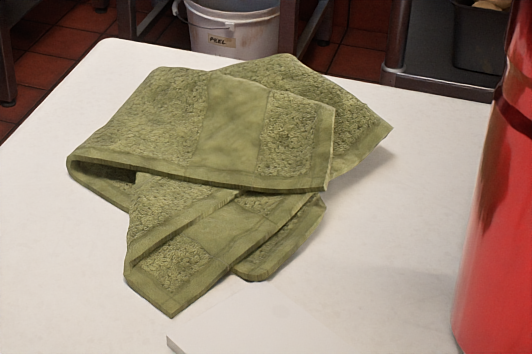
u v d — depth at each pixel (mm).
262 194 490
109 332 423
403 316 422
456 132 550
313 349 403
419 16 1909
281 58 568
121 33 2087
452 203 491
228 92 538
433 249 460
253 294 435
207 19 2021
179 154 516
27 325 430
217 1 2241
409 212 487
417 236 470
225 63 639
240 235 464
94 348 415
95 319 431
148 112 553
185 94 554
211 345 405
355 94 594
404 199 497
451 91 1681
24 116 2116
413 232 473
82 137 567
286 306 427
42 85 2233
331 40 2357
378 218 484
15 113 2127
